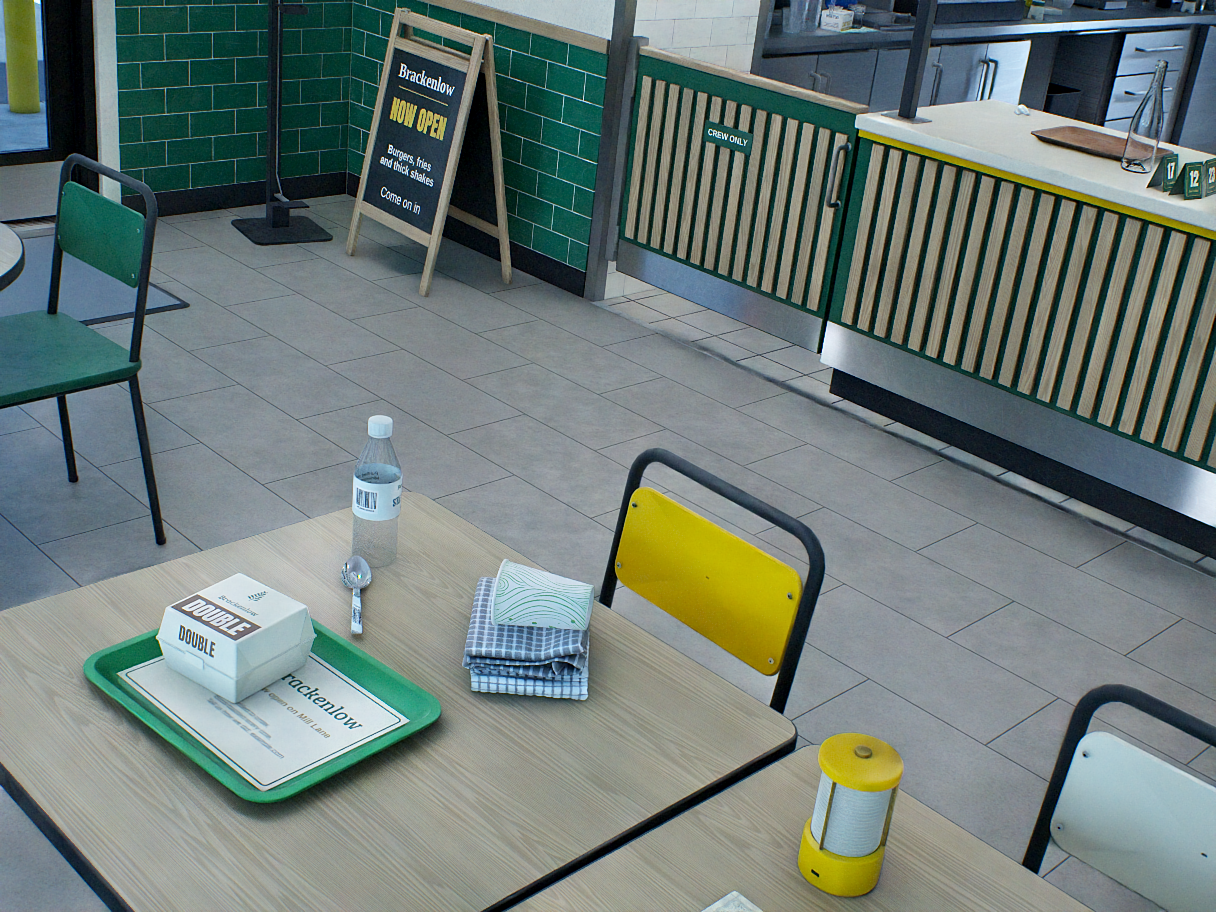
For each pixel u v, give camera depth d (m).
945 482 4.282
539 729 1.692
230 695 1.662
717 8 5.298
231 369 4.484
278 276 5.303
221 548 1.991
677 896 1.463
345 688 1.719
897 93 6.352
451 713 1.703
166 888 1.398
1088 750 1.765
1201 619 3.688
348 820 1.514
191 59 5.640
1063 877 2.724
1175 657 3.503
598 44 5.087
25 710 1.624
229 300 5.026
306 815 1.514
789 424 4.554
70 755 1.562
